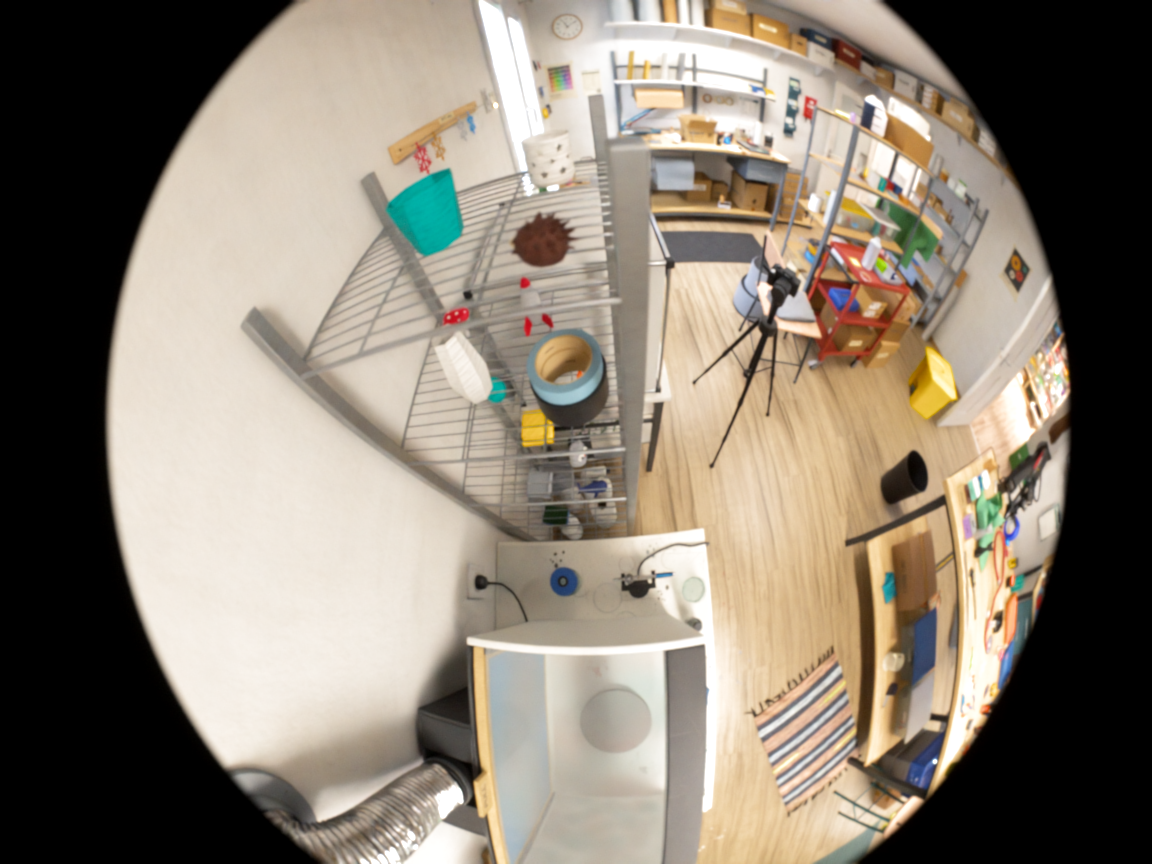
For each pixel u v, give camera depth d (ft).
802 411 5.671
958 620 1.074
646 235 0.525
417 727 1.039
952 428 4.434
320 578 0.819
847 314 4.744
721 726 3.268
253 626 0.407
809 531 4.558
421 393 1.676
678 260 8.359
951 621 2.280
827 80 4.146
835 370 5.997
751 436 5.617
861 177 3.429
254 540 0.535
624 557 2.576
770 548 4.594
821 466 5.059
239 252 0.435
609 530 5.220
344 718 0.622
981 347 3.257
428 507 1.767
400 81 1.023
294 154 0.532
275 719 0.289
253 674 0.309
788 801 1.903
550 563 2.629
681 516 5.150
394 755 0.766
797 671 3.418
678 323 7.179
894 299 4.301
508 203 2.995
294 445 0.805
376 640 1.034
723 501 5.144
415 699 1.134
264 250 0.558
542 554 2.676
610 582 2.489
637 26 4.431
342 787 0.353
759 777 2.489
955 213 2.745
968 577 1.139
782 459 5.292
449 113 1.716
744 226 9.183
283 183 0.541
